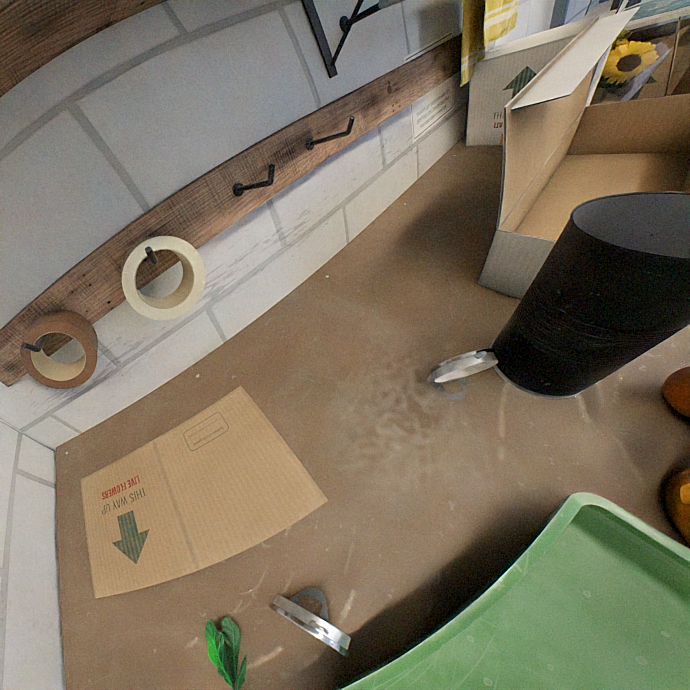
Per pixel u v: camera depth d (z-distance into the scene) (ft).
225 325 1.543
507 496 0.266
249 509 0.780
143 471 1.195
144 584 0.735
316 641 0.343
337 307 1.200
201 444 1.133
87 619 0.716
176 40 0.718
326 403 0.924
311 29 0.695
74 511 1.267
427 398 0.611
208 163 1.038
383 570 0.380
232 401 1.213
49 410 1.601
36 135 0.843
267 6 0.636
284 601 0.400
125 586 0.760
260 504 0.771
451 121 1.030
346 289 1.226
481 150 0.905
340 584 0.428
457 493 0.369
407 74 0.772
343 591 0.407
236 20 0.677
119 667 0.505
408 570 0.337
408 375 0.720
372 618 0.310
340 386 0.927
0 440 1.436
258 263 1.372
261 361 1.319
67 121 0.841
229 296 1.439
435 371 0.560
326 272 1.411
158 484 1.090
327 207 1.268
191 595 0.652
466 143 1.017
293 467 0.803
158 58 0.753
